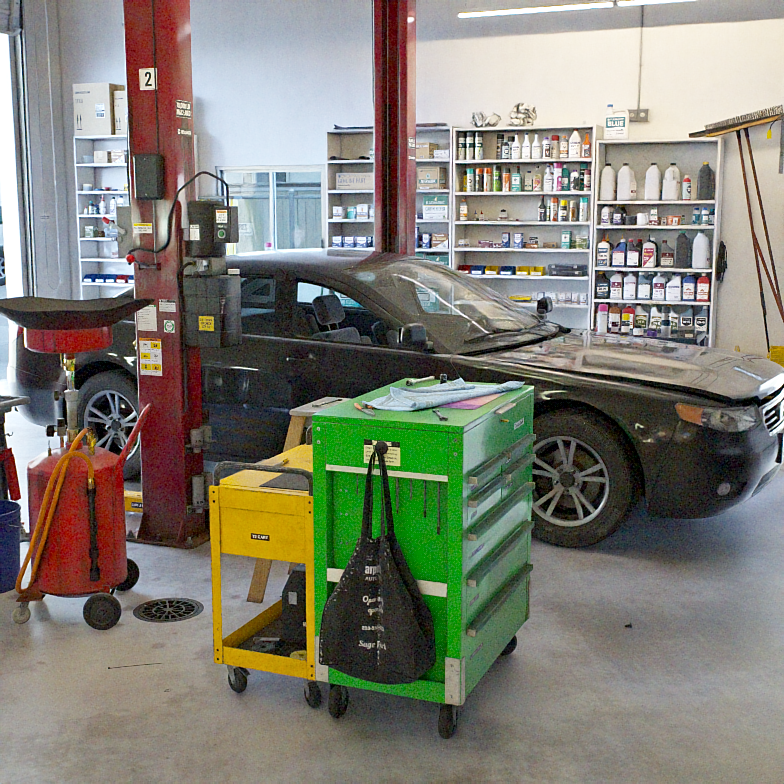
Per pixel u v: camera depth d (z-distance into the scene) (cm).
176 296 552.8
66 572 456.5
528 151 931.3
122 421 699.6
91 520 452.8
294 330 633.0
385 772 341.4
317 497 363.0
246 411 643.9
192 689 400.2
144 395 569.1
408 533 357.8
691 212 914.2
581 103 935.8
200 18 1060.5
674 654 431.1
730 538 581.5
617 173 932.3
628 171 904.8
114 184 1124.7
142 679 408.8
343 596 352.0
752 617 469.9
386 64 839.8
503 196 972.6
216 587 390.1
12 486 548.0
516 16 945.8
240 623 463.4
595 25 922.0
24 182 1085.5
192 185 557.7
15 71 1069.7
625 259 918.3
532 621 465.2
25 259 1097.8
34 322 439.2
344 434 355.7
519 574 409.0
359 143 1016.7
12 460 545.0
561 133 945.2
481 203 981.1
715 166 901.8
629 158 926.7
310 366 620.8
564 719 376.5
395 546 350.3
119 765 346.1
